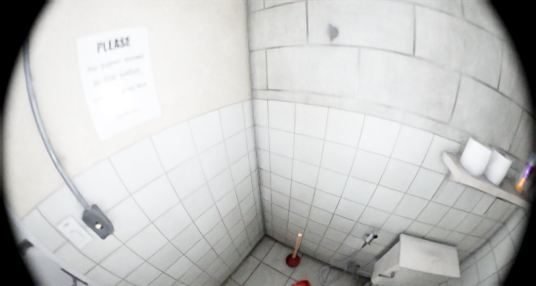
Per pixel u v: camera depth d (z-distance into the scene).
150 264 0.415
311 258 1.166
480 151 0.165
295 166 0.799
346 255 0.899
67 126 0.154
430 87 0.294
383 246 0.670
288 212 1.028
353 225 0.744
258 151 0.908
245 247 1.142
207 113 0.550
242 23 0.527
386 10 0.259
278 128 0.748
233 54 0.560
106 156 0.269
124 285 0.288
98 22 0.128
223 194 0.755
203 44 0.430
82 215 0.199
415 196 0.465
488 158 0.141
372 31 0.329
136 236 0.367
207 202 0.666
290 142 0.746
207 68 0.485
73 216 0.171
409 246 0.475
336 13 0.359
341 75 0.473
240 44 0.569
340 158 0.628
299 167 0.786
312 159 0.717
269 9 0.468
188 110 0.478
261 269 1.102
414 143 0.405
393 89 0.385
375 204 0.609
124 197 0.329
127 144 0.321
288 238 1.220
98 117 0.227
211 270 0.799
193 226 0.614
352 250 0.840
